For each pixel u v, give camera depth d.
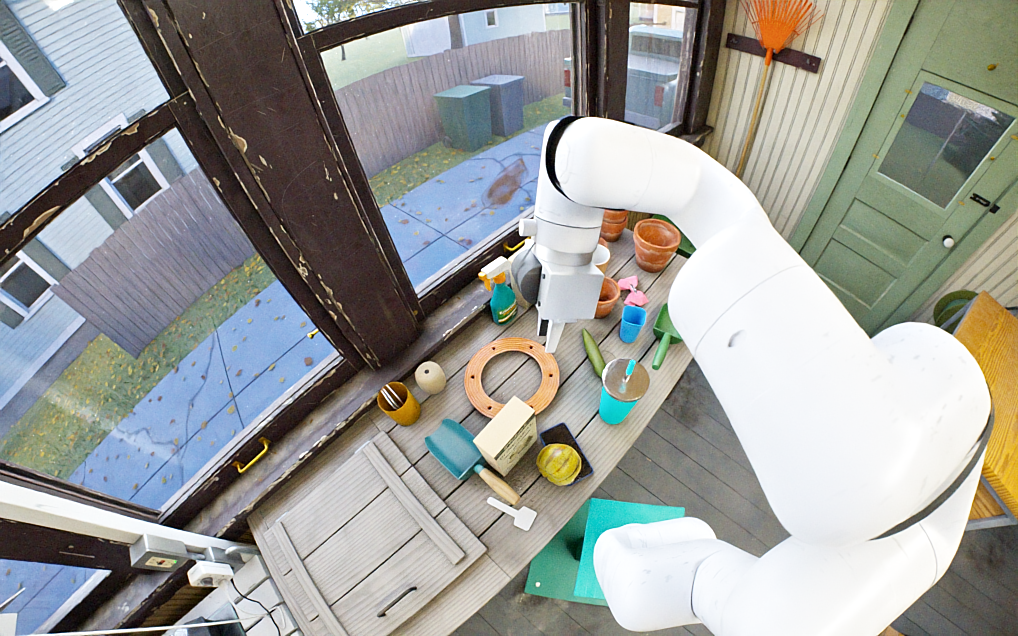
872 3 0.641
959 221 0.822
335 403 0.843
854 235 1.386
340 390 0.867
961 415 0.066
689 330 0.164
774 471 0.111
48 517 0.236
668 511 0.627
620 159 0.218
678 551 0.279
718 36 1.261
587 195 0.240
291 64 0.364
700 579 0.238
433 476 0.761
